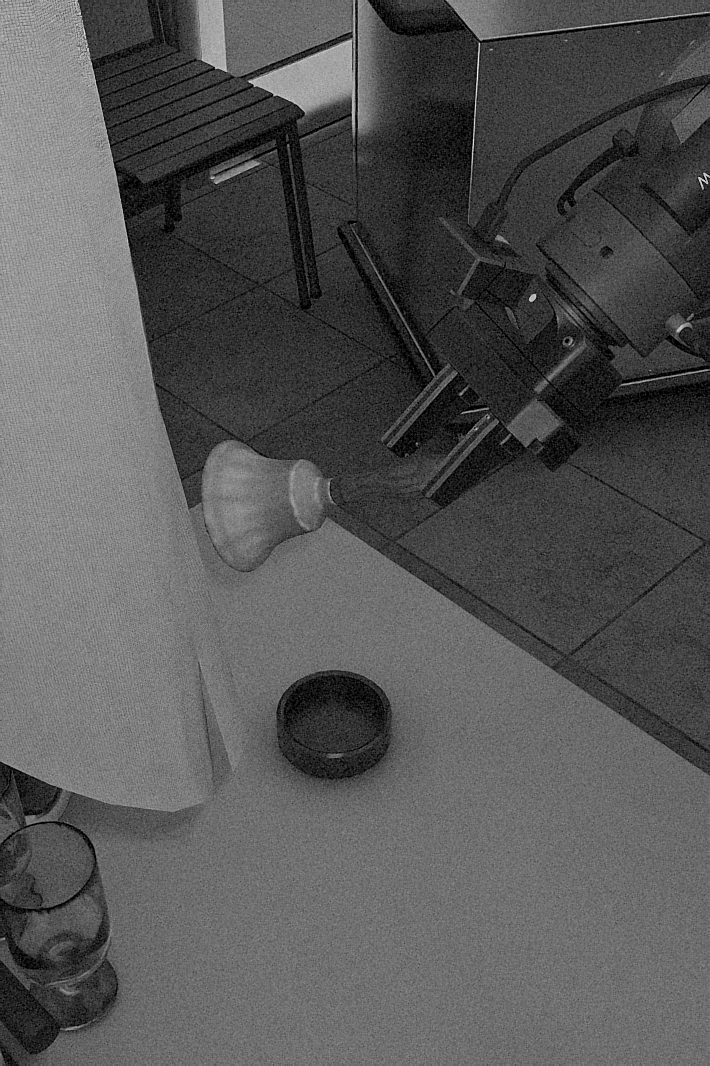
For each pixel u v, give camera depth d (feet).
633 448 9.001
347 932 3.611
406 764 4.012
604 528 8.437
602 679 7.551
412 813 3.886
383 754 4.009
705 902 3.679
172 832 3.838
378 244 9.420
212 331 9.960
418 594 4.519
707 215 2.376
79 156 1.510
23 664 1.907
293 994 3.483
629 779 3.975
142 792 2.103
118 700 1.980
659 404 9.344
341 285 10.406
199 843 3.811
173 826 3.852
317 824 3.858
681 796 3.931
